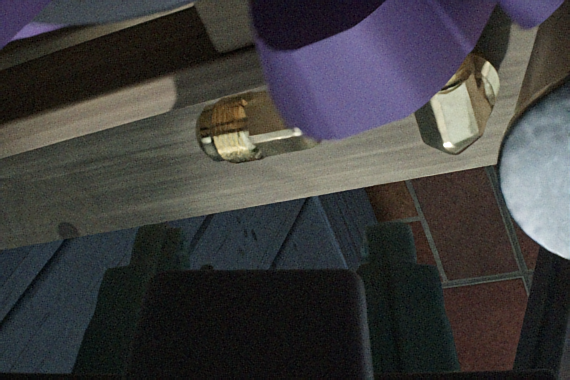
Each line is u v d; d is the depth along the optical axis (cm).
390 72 5.2
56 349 84.5
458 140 33.2
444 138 33.2
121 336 20.6
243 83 24.0
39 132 26.5
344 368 13.8
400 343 20.3
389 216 150.7
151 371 13.8
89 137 43.3
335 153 40.1
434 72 5.3
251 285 15.9
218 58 23.9
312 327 14.8
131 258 24.1
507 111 37.1
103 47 28.9
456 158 38.7
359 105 5.3
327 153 40.2
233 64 23.8
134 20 31.3
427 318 21.1
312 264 126.2
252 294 15.6
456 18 5.6
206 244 106.9
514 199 24.3
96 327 21.0
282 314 15.1
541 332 73.5
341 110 5.3
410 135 38.8
